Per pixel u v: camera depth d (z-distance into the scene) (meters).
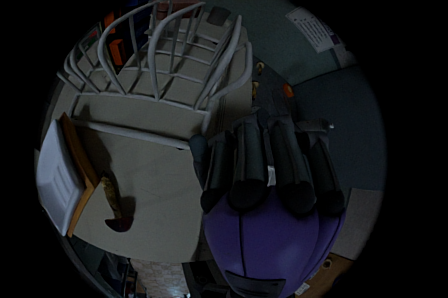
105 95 0.072
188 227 0.115
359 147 0.109
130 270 0.701
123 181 0.089
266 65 0.319
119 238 0.081
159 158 0.103
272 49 0.233
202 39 0.110
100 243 0.065
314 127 0.244
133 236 0.089
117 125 0.084
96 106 0.069
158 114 0.100
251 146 0.051
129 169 0.091
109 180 0.075
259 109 0.239
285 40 0.160
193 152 0.084
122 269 0.541
